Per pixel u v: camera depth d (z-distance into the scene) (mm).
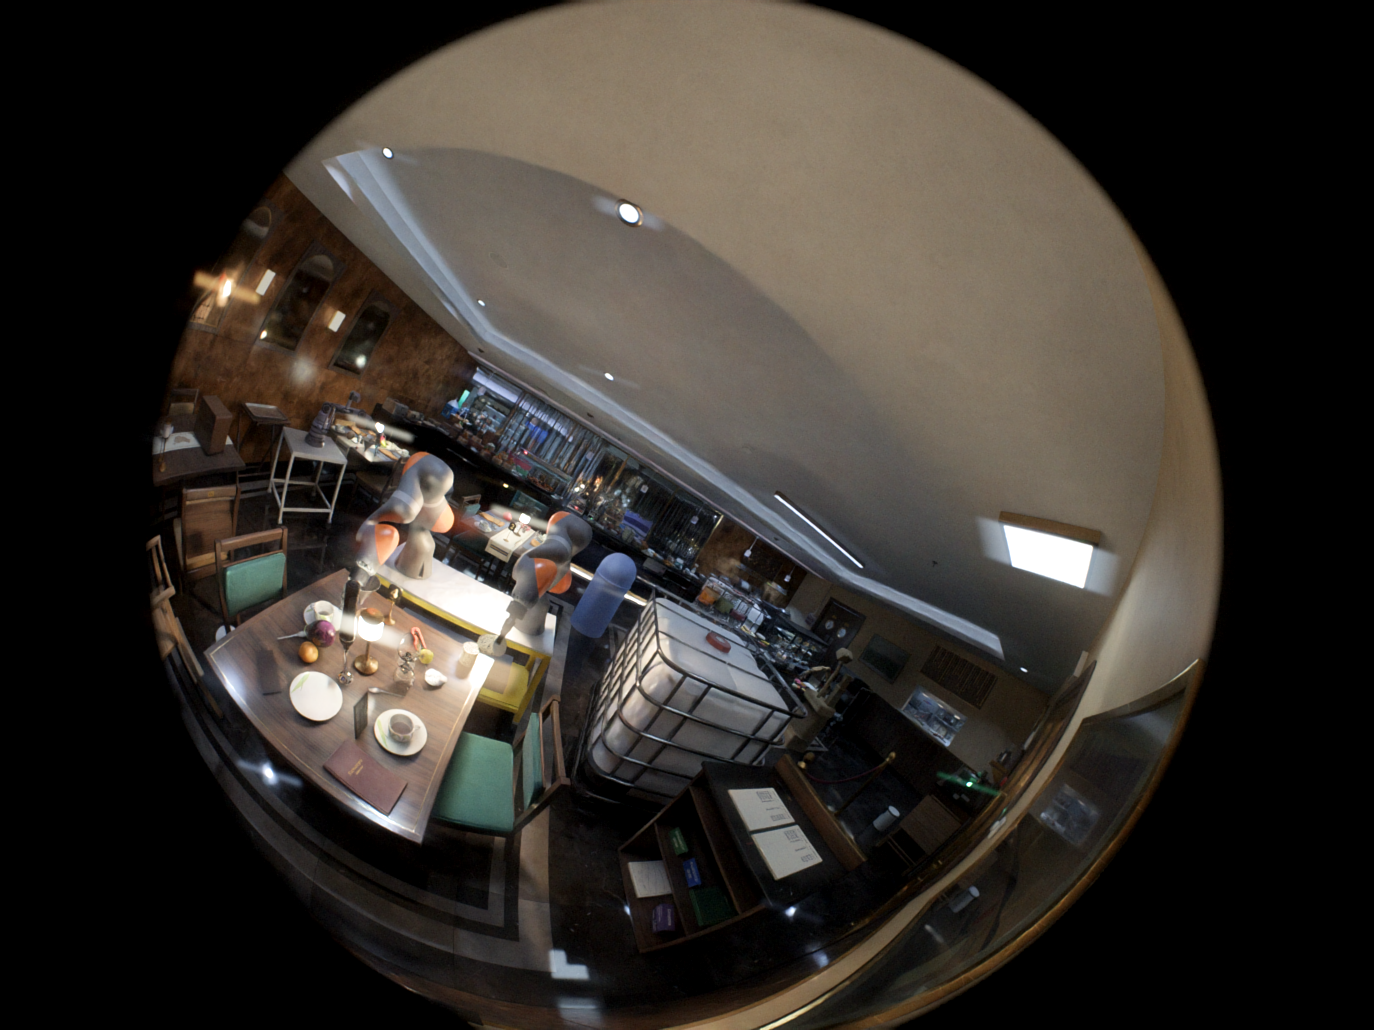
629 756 1306
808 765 2789
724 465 3591
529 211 794
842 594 6271
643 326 1509
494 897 481
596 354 2288
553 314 1850
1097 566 402
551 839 943
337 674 493
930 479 903
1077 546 428
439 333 2988
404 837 275
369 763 369
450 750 618
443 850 553
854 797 1871
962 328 365
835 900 933
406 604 1756
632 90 153
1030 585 858
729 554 6811
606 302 1413
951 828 1142
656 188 420
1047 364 255
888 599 4294
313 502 1555
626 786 1326
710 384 1807
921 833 1314
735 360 1396
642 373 2217
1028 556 686
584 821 1155
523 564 989
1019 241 127
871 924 379
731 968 414
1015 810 311
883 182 208
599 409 3637
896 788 2805
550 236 958
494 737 1355
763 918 539
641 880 857
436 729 647
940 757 2750
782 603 7570
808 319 636
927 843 1193
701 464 4288
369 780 329
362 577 669
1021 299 209
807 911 844
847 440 1469
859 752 3650
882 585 4446
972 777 1471
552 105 176
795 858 606
